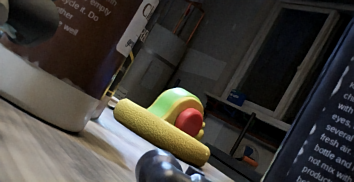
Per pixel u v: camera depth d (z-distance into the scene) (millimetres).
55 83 216
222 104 3603
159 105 639
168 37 3931
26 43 88
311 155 210
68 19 215
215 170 604
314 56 3346
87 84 223
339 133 207
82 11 215
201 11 4297
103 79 230
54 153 170
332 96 215
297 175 210
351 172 203
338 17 3365
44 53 214
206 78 3910
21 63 215
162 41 3922
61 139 204
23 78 214
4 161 126
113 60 229
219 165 2298
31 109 214
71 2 215
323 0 3446
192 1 4409
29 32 85
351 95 210
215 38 4080
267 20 3832
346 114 208
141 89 3919
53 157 163
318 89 226
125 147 303
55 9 88
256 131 3208
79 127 233
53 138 196
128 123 446
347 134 206
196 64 4112
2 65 218
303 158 212
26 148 154
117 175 198
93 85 226
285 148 224
